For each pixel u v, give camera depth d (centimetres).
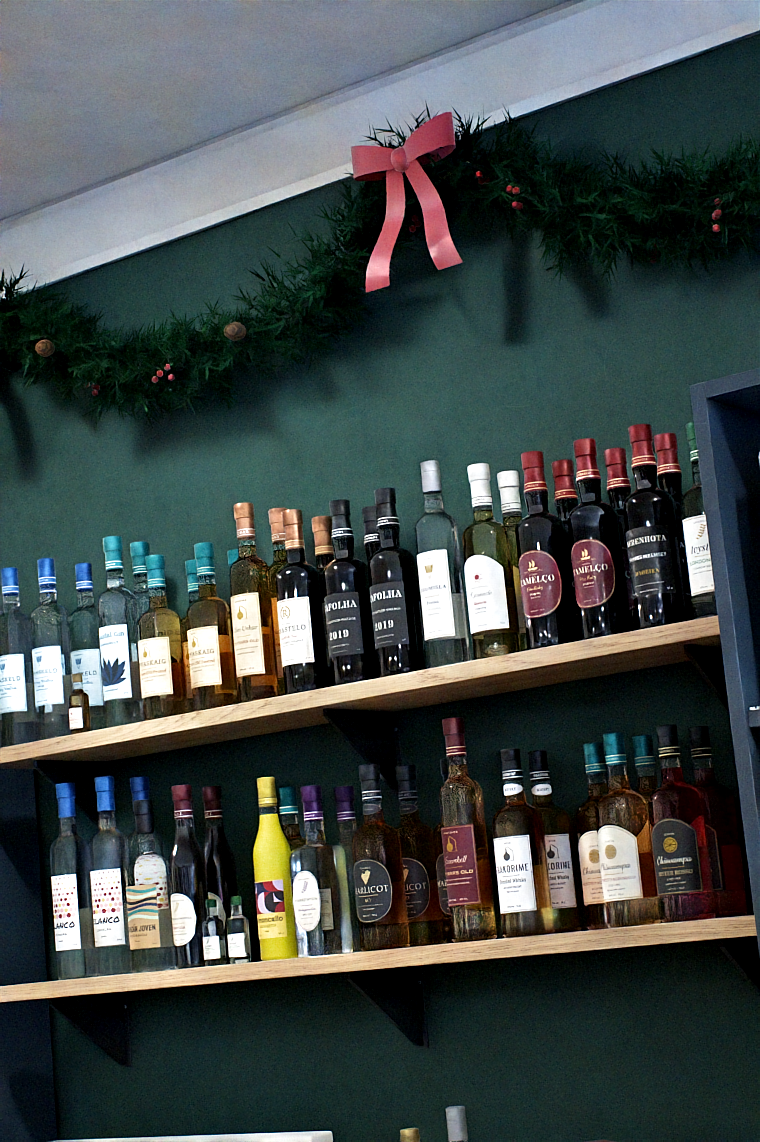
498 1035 338.2
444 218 335.8
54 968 396.3
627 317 336.2
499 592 323.4
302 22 333.4
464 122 356.2
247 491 379.2
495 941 314.3
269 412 377.8
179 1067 376.3
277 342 358.9
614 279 338.2
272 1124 363.1
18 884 392.8
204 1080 372.7
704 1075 316.5
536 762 328.6
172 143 377.3
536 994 334.8
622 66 338.9
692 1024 318.4
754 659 277.1
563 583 318.1
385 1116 349.5
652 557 306.5
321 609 347.0
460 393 353.8
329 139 369.0
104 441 401.0
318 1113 357.6
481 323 352.6
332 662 339.8
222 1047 371.0
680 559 308.6
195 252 391.7
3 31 326.6
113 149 377.5
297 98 362.7
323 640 345.8
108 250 402.5
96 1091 387.4
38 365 395.9
